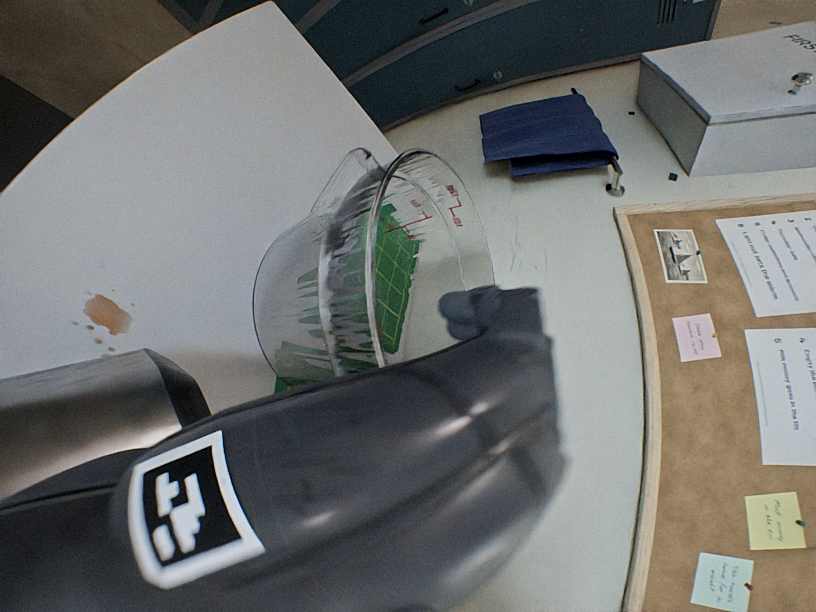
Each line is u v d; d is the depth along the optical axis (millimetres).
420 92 860
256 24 224
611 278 410
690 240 327
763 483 168
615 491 289
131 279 160
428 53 692
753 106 201
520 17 512
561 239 488
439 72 763
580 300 430
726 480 198
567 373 402
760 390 207
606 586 231
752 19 318
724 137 258
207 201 223
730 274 274
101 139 120
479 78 761
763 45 199
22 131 248
